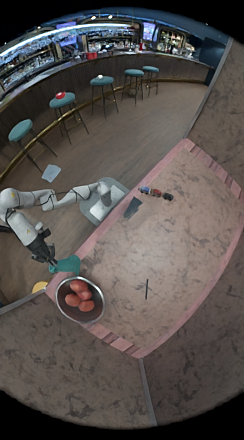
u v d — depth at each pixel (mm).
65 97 1032
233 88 271
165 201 771
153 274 685
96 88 1691
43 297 593
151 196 776
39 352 243
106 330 607
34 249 395
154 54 1176
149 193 752
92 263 694
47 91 1104
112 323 619
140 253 709
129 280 678
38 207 1530
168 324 615
